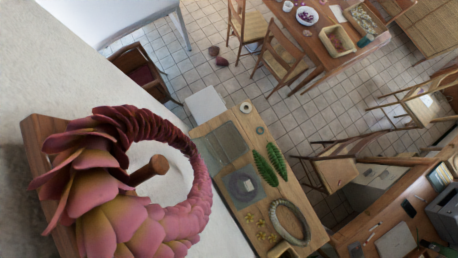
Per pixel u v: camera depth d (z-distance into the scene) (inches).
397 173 42.16
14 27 4.79
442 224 29.72
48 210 2.86
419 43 65.06
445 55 73.99
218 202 28.00
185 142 14.96
